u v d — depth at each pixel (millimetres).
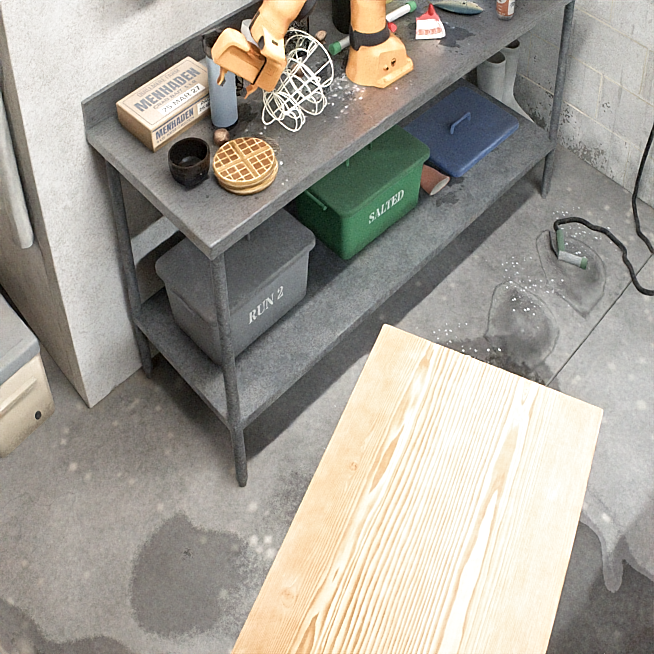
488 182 3287
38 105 2256
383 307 3246
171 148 2223
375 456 1570
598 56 3518
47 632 2396
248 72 2092
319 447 2844
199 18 2584
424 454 1572
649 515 2653
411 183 3084
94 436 2863
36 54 2178
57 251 2534
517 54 3773
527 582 1402
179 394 2983
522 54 3849
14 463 2783
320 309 2860
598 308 3243
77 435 2864
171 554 2584
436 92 2573
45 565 2541
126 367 2997
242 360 2721
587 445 1579
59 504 2686
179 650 2382
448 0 2835
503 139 3454
